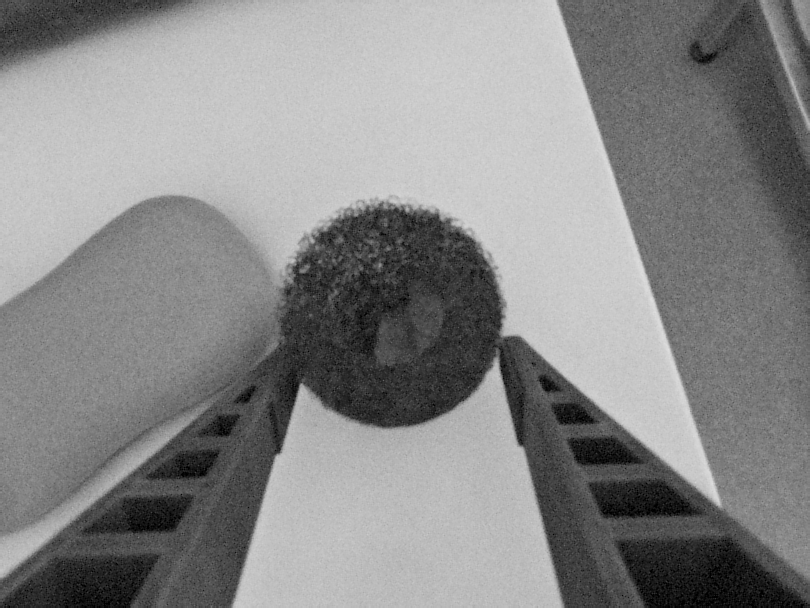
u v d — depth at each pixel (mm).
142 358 181
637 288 200
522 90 212
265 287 189
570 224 204
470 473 194
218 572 84
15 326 185
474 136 211
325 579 192
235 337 182
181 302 183
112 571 76
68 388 181
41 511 187
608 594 64
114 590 77
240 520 94
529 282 202
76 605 78
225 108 217
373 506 195
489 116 211
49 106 221
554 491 89
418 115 213
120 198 215
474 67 214
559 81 212
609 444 96
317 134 214
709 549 73
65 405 180
